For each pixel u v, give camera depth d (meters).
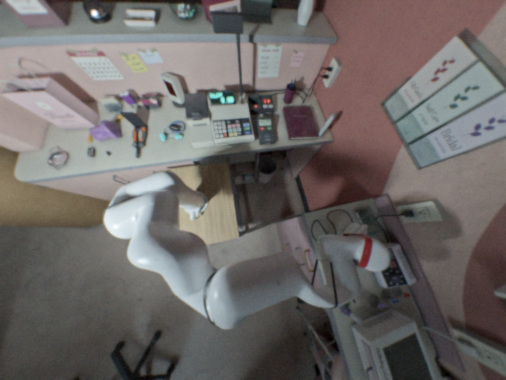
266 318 1.189
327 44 0.753
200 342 1.092
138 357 1.023
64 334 1.010
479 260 0.385
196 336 1.100
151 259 0.192
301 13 0.656
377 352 0.415
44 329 1.004
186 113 0.692
